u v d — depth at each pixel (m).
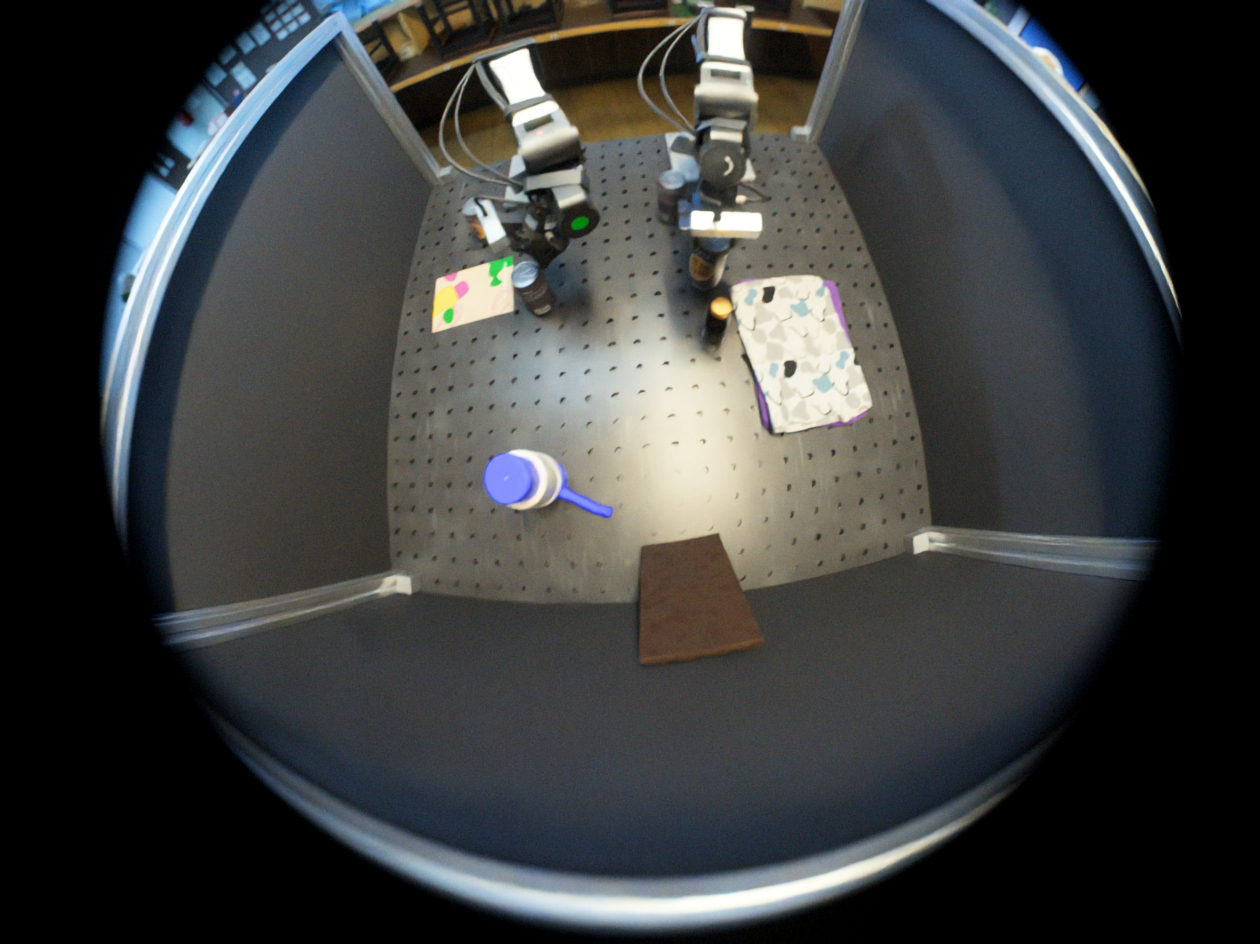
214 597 0.215
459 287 0.772
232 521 0.282
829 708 0.204
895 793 0.095
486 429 0.684
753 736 0.192
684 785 0.149
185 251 0.211
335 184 0.497
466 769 0.153
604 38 1.793
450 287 0.774
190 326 0.236
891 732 0.149
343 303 0.564
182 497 0.208
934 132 0.409
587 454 0.661
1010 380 0.376
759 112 1.979
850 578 0.519
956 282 0.470
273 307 0.390
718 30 0.349
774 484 0.627
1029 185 0.264
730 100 0.348
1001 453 0.399
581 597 0.597
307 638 0.289
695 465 0.645
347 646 0.304
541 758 0.179
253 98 0.228
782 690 0.250
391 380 0.723
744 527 0.612
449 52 1.314
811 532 0.600
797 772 0.142
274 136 0.317
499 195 0.839
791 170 0.808
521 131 0.372
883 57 0.442
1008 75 0.213
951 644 0.225
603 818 0.121
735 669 0.308
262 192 0.328
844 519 0.600
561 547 0.622
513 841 0.095
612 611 0.542
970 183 0.375
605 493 0.642
